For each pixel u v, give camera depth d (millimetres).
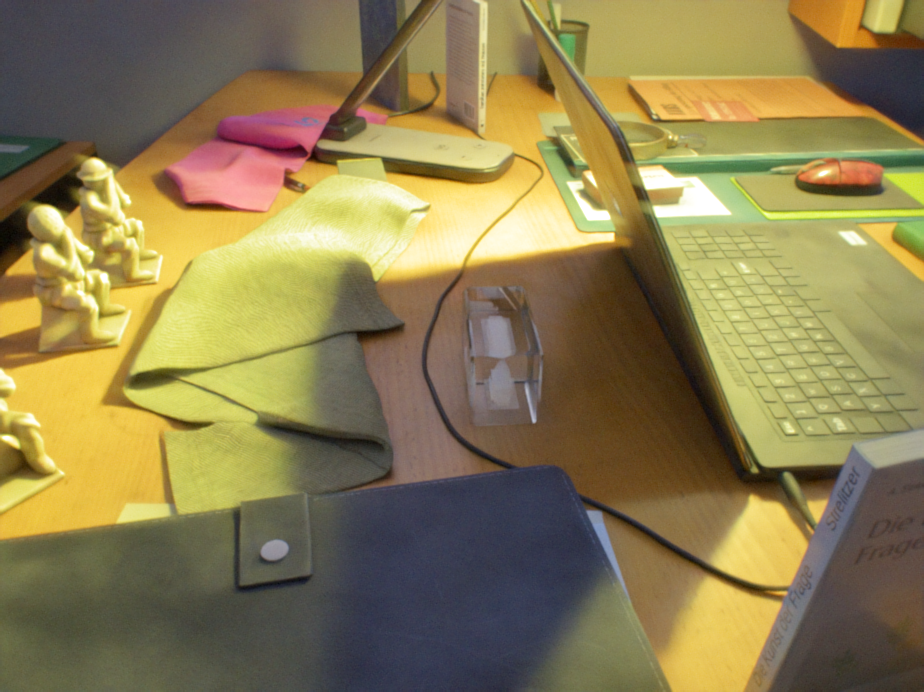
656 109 1186
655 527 502
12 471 537
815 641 337
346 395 592
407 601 368
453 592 373
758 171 1014
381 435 546
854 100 1290
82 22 1458
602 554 395
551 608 365
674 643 431
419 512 417
